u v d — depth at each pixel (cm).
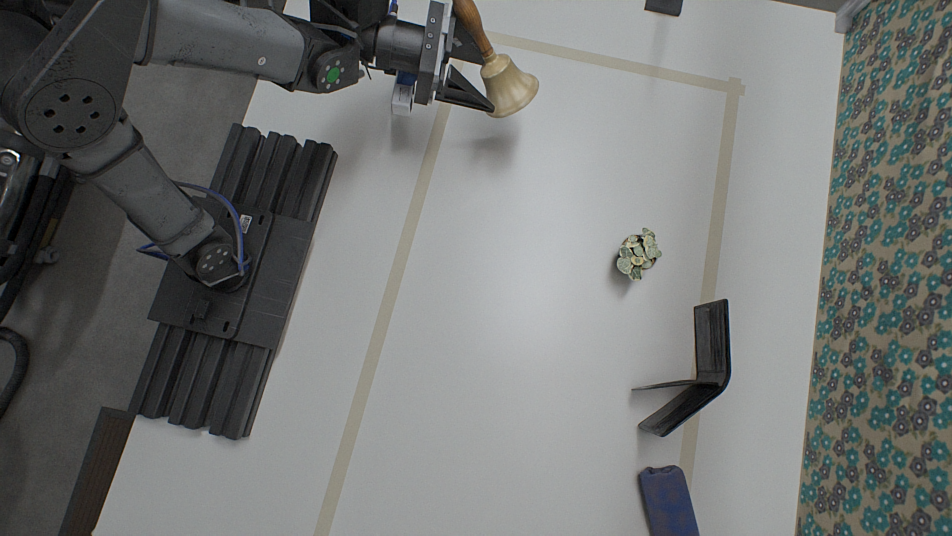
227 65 41.8
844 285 66.6
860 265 64.4
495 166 75.8
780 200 74.4
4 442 151.4
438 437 67.8
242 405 64.8
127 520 65.8
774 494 66.1
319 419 68.3
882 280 60.1
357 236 73.6
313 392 69.0
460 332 70.6
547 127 77.0
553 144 76.4
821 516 61.1
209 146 171.0
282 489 66.5
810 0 119.8
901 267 57.6
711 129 76.8
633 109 77.6
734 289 71.7
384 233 73.7
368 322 71.0
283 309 66.8
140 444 67.7
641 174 75.4
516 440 67.6
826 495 61.1
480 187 75.1
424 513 65.8
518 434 67.8
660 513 61.3
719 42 79.9
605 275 72.2
